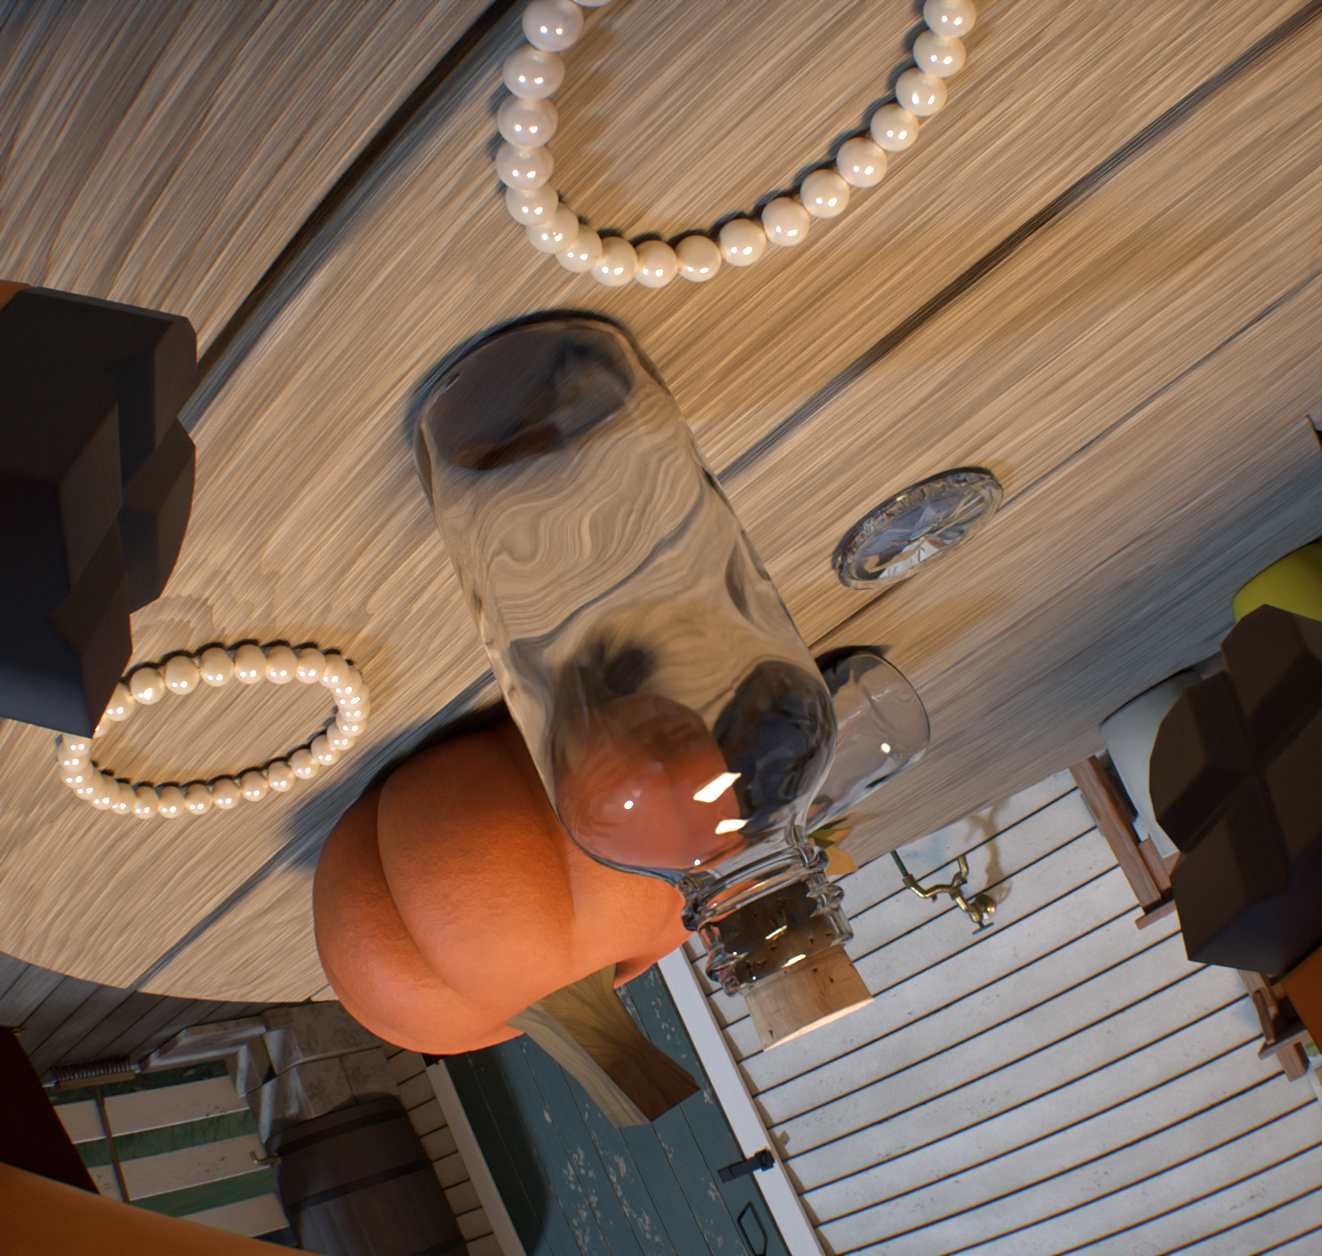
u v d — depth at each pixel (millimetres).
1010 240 199
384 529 193
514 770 266
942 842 2978
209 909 323
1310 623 65
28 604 51
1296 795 61
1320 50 170
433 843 253
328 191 126
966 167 170
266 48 104
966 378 233
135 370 53
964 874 2758
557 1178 3661
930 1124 2938
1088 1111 2686
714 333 184
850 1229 3049
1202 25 155
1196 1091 2523
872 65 142
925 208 175
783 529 261
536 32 111
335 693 225
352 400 160
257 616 199
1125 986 2659
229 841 284
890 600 335
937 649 402
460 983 258
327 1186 3547
